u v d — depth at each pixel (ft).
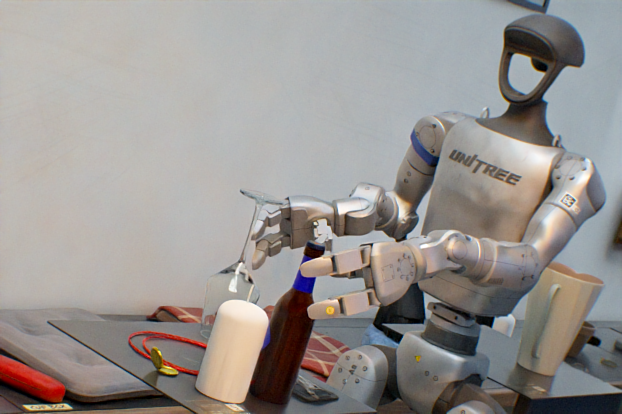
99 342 6.865
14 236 9.525
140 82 9.845
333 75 11.270
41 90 9.250
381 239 12.499
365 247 6.563
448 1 11.994
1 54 8.916
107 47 9.520
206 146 10.535
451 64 12.336
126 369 6.591
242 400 6.623
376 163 12.066
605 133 14.692
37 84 9.209
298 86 11.022
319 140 11.429
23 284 9.733
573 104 14.029
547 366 8.944
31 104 9.233
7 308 9.704
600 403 8.988
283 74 10.852
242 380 6.565
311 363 10.029
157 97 10.010
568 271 9.166
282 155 11.174
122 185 10.070
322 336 10.804
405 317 11.562
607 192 15.162
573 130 14.200
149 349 7.001
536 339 8.785
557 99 13.780
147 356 6.856
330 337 10.779
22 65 9.066
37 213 9.600
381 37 11.528
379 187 7.963
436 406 7.865
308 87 11.109
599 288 8.819
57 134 9.480
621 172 15.238
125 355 6.791
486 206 7.583
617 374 13.598
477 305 7.685
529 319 8.951
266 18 10.505
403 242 6.784
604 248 15.556
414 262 6.731
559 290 8.775
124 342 6.988
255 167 10.999
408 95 12.053
